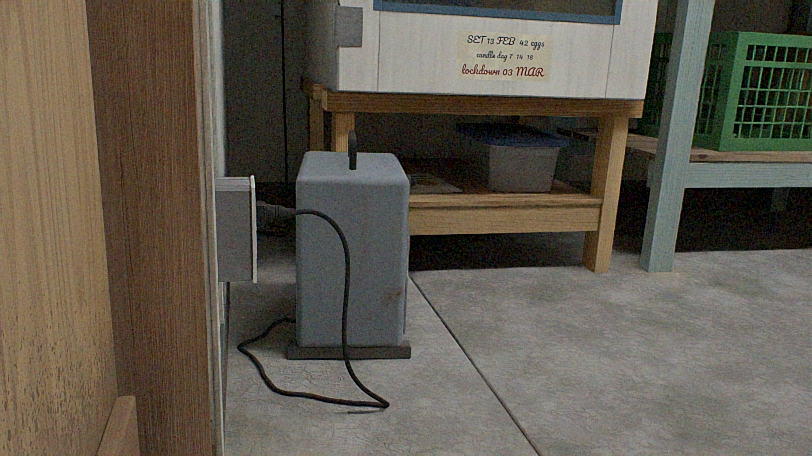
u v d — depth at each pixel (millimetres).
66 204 495
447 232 1426
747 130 1918
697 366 1086
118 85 605
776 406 969
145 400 693
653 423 909
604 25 1319
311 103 1773
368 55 1225
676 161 1487
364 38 1215
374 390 963
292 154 1902
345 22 1197
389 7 1209
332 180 965
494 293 1374
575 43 1315
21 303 391
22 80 402
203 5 604
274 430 853
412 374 1016
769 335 1223
